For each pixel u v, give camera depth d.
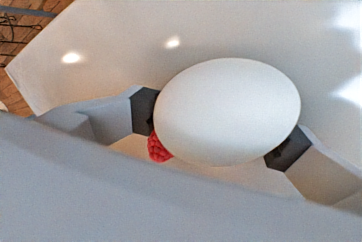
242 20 0.053
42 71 0.122
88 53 0.090
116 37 0.077
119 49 0.080
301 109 0.061
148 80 0.084
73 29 0.085
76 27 0.083
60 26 0.087
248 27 0.053
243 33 0.055
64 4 0.792
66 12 0.080
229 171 0.098
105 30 0.077
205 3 0.054
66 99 0.130
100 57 0.088
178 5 0.058
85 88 0.110
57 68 0.111
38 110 0.170
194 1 0.055
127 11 0.067
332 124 0.059
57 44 0.097
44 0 0.626
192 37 0.063
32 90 0.149
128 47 0.078
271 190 0.093
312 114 0.060
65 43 0.093
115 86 0.097
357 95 0.050
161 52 0.073
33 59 0.118
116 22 0.072
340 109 0.055
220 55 0.063
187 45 0.066
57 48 0.099
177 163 0.114
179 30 0.064
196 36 0.063
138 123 0.059
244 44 0.057
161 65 0.076
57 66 0.110
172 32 0.065
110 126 0.052
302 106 0.060
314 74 0.053
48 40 0.098
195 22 0.060
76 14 0.078
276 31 0.051
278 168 0.055
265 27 0.051
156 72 0.080
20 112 2.271
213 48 0.063
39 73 0.126
